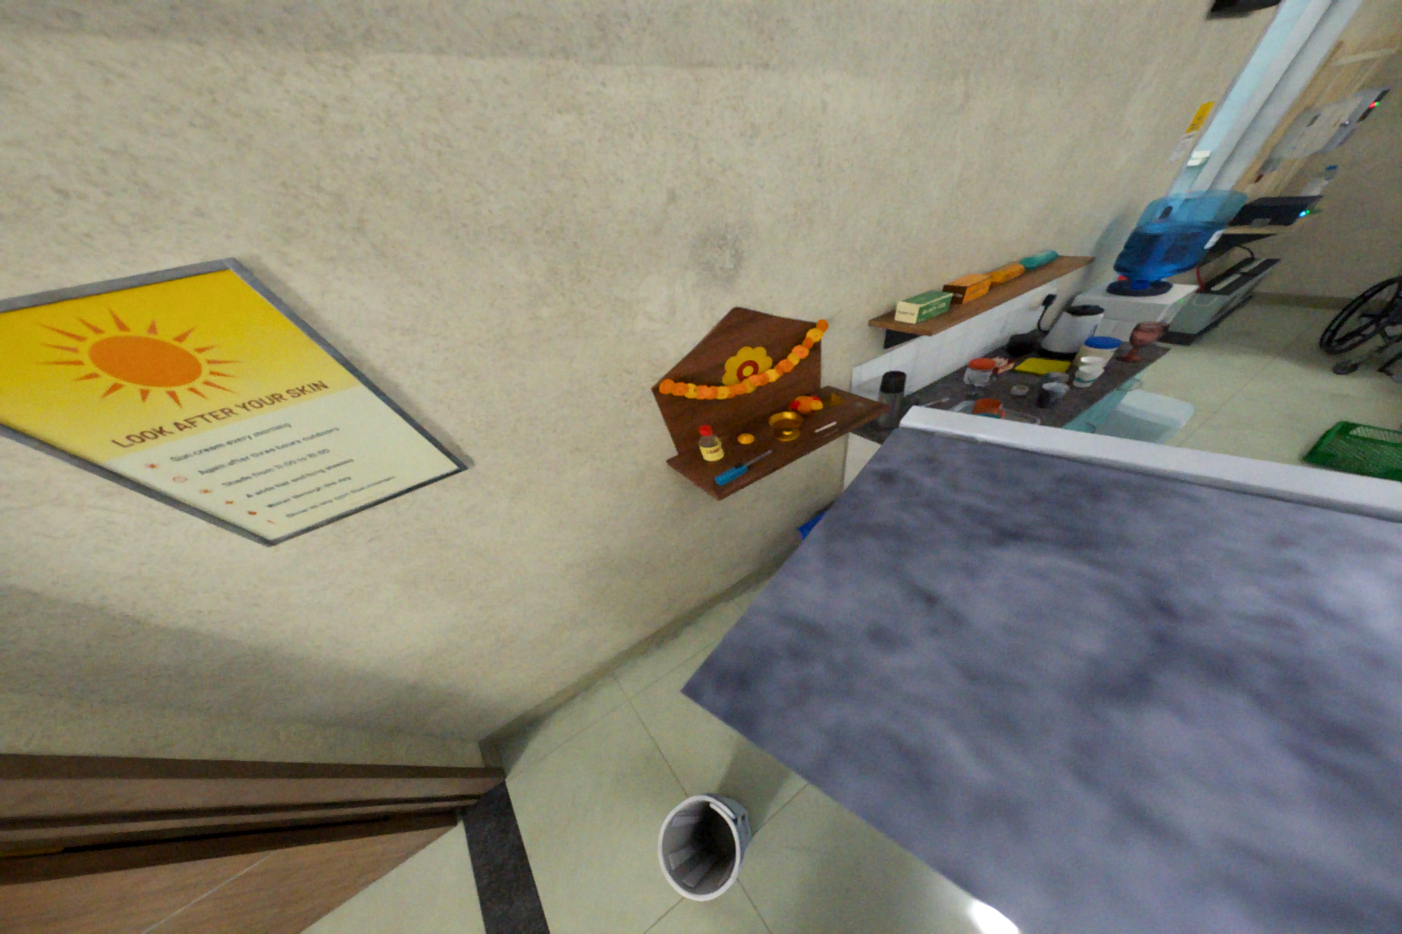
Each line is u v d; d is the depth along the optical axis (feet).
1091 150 4.169
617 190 2.037
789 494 5.109
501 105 1.631
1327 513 1.419
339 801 3.067
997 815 0.927
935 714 1.103
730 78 2.013
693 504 4.075
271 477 1.948
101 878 2.113
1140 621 1.220
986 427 2.074
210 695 2.470
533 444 2.651
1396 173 8.523
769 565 6.094
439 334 1.990
